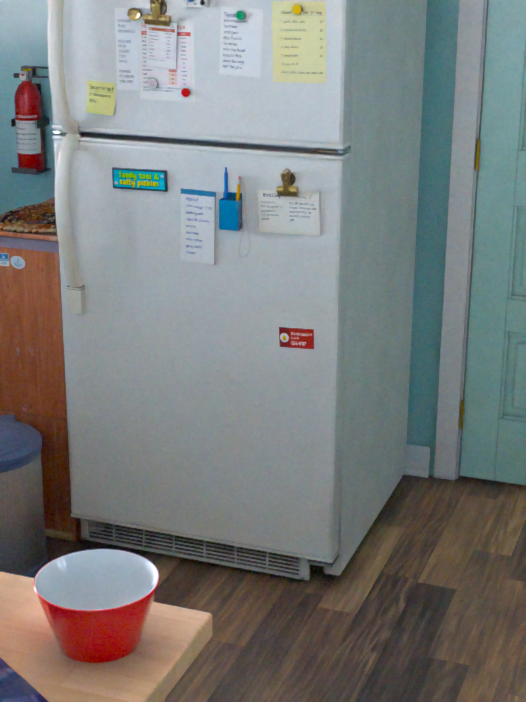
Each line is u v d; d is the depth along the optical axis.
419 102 3.578
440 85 3.659
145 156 3.105
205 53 2.971
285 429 3.203
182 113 3.037
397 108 3.353
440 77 3.652
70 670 1.402
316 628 3.182
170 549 3.491
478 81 3.604
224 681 2.962
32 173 4.092
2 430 3.347
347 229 3.063
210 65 2.976
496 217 3.723
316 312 3.076
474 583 3.399
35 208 3.558
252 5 2.898
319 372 3.122
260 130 2.983
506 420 3.904
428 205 3.779
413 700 2.896
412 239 3.697
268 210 3.032
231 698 2.899
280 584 3.387
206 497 3.345
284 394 3.174
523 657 3.065
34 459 3.303
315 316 3.080
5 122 4.181
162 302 3.212
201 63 2.982
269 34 2.905
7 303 3.435
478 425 3.941
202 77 2.992
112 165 3.143
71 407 3.404
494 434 3.932
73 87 3.114
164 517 3.410
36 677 1.388
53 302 3.385
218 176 3.055
